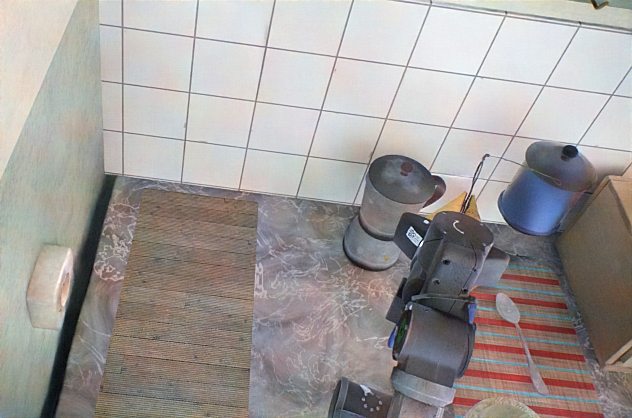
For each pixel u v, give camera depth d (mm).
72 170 915
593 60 968
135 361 961
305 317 1050
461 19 931
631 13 918
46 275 766
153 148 1155
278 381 968
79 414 898
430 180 1025
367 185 1019
